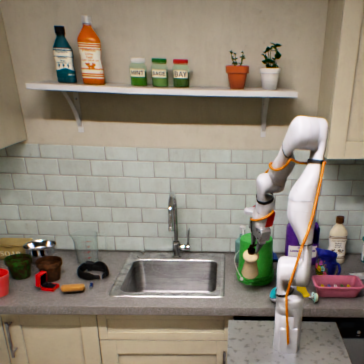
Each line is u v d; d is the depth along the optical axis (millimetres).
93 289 2077
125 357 2102
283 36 2084
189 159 2291
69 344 2069
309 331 1732
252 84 2162
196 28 2069
